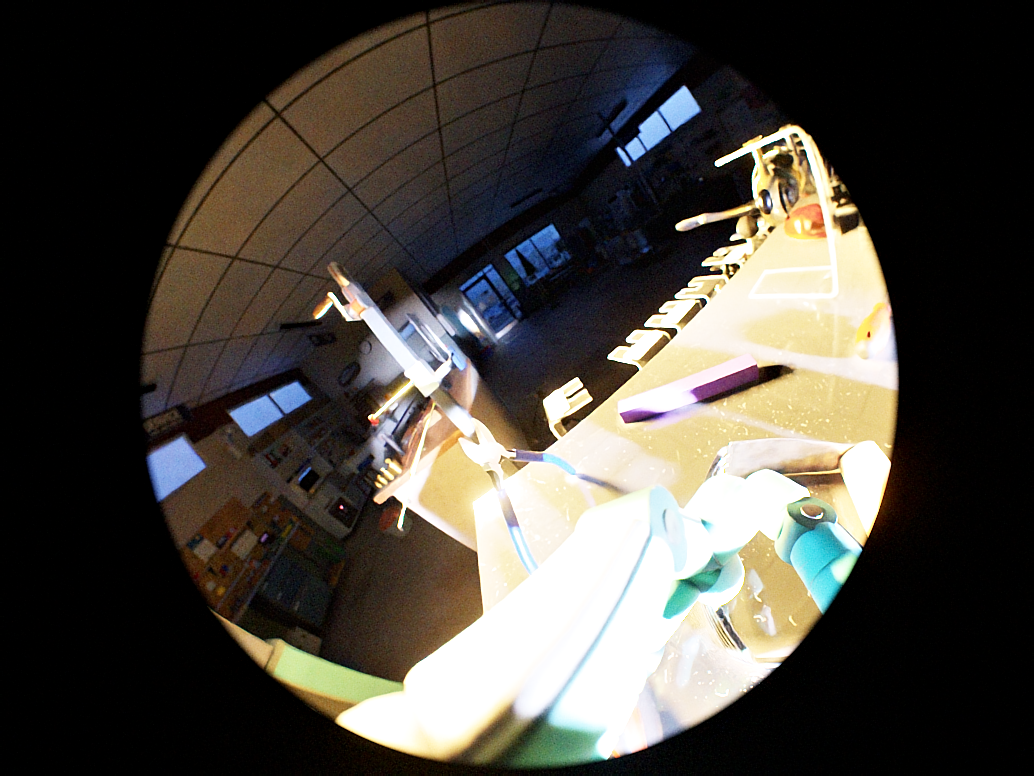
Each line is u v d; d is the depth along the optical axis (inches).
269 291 74.45
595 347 112.10
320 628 53.31
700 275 95.90
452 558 59.44
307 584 62.79
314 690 5.76
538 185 214.85
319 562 90.31
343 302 152.70
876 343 2.77
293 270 78.96
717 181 114.71
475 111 68.03
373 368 189.19
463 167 107.76
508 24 30.84
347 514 119.96
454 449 36.97
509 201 213.34
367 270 142.12
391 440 42.31
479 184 140.25
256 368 107.49
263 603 44.78
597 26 37.29
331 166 50.62
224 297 51.91
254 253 52.21
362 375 188.33
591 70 65.00
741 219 9.65
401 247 151.62
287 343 124.12
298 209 54.99
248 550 59.82
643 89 94.89
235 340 73.19
